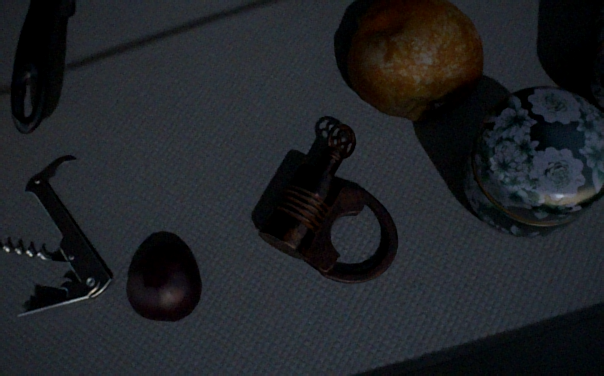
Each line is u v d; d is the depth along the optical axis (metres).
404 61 0.380
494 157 0.322
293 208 0.367
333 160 0.390
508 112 0.328
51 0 0.444
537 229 0.344
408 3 0.391
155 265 0.367
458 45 0.382
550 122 0.319
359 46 0.401
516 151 0.317
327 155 0.391
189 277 0.372
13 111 0.394
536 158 0.313
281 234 0.360
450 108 0.417
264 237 0.378
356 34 0.412
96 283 0.380
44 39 0.419
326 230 0.375
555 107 0.324
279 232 0.361
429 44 0.377
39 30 0.423
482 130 0.335
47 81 0.406
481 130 0.336
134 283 0.367
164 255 0.372
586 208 0.316
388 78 0.388
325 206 0.376
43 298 0.379
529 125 0.320
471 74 0.392
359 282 0.371
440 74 0.383
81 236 0.401
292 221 0.363
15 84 0.403
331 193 0.376
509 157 0.317
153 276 0.365
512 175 0.315
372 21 0.405
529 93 0.333
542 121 0.320
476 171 0.345
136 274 0.369
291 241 0.360
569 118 0.320
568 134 0.315
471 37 0.392
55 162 0.430
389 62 0.383
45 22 0.428
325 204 0.375
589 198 0.310
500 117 0.329
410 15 0.385
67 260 0.394
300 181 0.374
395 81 0.387
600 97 0.385
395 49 0.381
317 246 0.372
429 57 0.378
